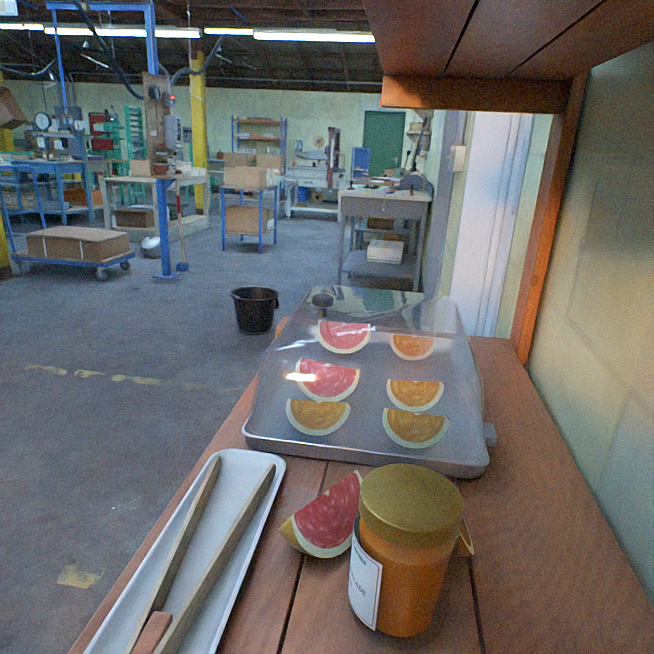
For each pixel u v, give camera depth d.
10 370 2.646
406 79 0.705
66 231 4.472
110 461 1.950
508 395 0.651
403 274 3.975
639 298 0.469
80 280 4.340
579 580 0.370
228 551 0.363
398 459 0.475
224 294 4.158
